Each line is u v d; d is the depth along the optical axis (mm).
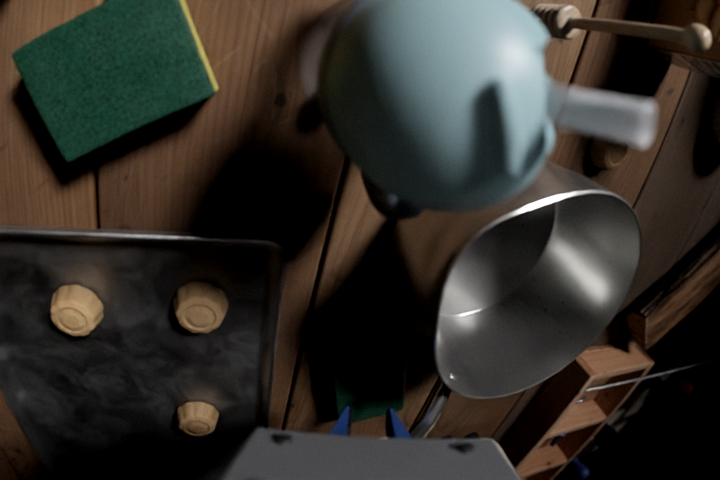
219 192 206
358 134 101
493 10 80
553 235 282
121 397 256
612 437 588
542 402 481
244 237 212
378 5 92
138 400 262
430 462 119
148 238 191
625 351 483
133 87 146
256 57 176
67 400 244
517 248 281
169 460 309
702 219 415
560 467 591
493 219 161
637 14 212
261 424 305
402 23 84
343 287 263
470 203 106
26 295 195
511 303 297
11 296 192
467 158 90
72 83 136
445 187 99
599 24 159
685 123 318
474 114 83
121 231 191
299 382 301
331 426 345
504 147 84
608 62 227
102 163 179
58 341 218
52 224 185
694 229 420
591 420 512
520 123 85
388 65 86
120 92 146
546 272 286
